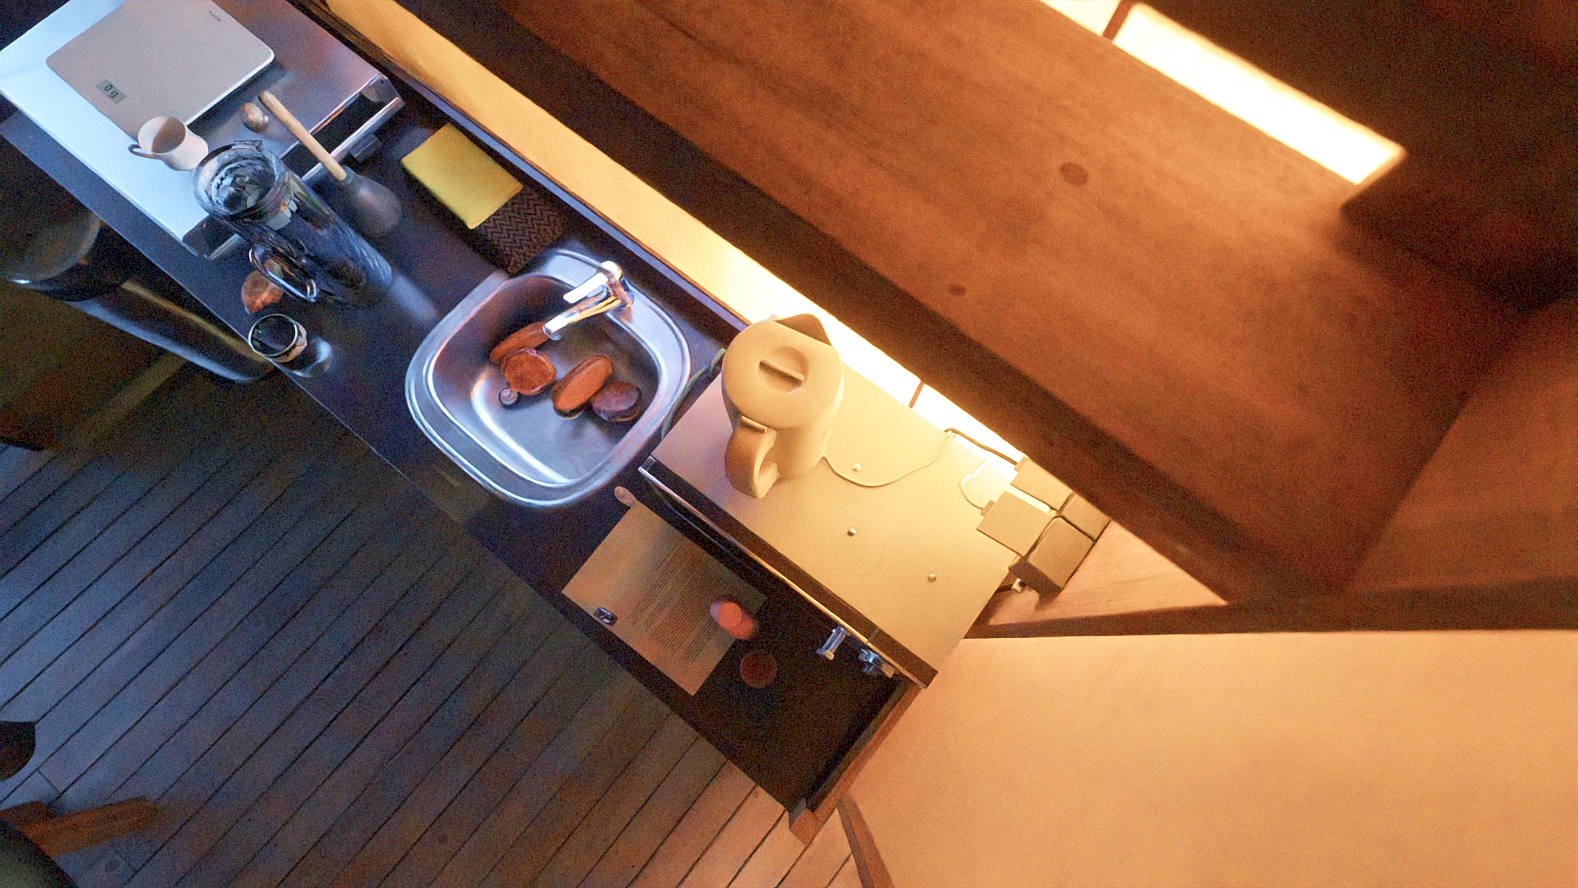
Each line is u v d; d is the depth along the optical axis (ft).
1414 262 1.222
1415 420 1.150
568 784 6.414
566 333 4.747
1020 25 1.352
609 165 4.161
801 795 3.578
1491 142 0.515
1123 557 2.059
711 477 3.080
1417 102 0.523
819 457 2.976
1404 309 1.200
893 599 2.948
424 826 6.326
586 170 4.525
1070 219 1.244
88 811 5.897
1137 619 1.739
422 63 5.017
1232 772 1.861
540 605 6.823
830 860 6.257
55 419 6.961
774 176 1.266
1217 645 2.357
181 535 6.994
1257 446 1.138
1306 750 1.698
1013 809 2.841
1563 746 1.242
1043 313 1.198
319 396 4.122
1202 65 1.520
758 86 1.316
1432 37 0.490
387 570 6.905
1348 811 1.481
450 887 6.201
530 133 4.631
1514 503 0.926
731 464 2.378
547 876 6.223
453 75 4.795
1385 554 1.065
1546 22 0.472
